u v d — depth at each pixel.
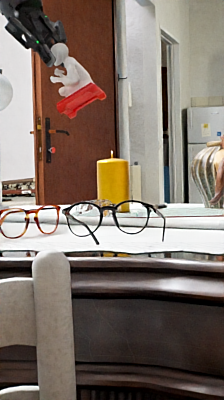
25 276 0.817
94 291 0.788
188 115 7.320
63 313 0.665
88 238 1.034
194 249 0.881
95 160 4.061
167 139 8.393
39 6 1.361
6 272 0.825
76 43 3.874
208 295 0.732
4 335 0.673
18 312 0.673
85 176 3.958
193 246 0.899
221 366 0.721
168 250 0.876
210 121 7.261
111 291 0.784
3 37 4.486
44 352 0.668
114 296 0.797
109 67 4.217
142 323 0.780
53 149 3.599
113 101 4.262
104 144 4.159
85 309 0.801
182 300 0.766
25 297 0.672
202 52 7.834
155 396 0.759
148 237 1.026
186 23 7.709
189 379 0.733
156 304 0.783
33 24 1.317
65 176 3.767
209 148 1.553
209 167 1.523
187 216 1.372
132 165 6.238
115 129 4.342
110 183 1.495
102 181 1.504
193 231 1.097
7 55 4.484
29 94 4.457
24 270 0.822
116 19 4.649
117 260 0.802
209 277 0.751
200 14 7.819
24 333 0.674
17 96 4.479
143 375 0.759
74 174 3.851
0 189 1.585
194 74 7.869
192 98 7.888
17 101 4.481
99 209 1.056
